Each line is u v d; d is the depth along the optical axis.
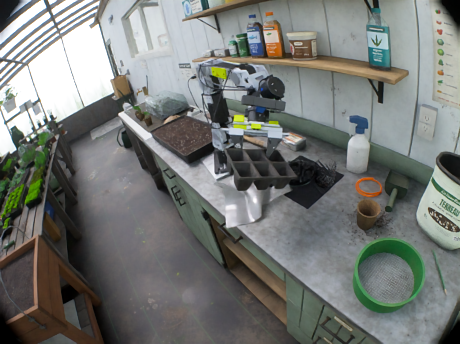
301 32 0.801
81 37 4.572
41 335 0.720
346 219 0.724
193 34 1.659
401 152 0.809
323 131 1.104
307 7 0.824
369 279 0.531
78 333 0.888
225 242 1.374
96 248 2.079
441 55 0.474
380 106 0.806
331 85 0.966
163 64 2.445
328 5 0.740
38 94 4.442
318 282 0.574
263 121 0.717
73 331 0.855
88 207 2.695
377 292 0.491
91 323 1.182
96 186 3.082
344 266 0.590
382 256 0.569
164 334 1.307
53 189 2.801
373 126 0.881
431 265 0.479
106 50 5.078
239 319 1.340
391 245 0.554
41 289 0.821
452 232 0.450
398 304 0.394
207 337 1.263
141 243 2.053
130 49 3.343
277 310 1.243
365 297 0.457
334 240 0.672
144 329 1.346
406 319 0.394
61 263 1.264
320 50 0.910
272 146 0.714
